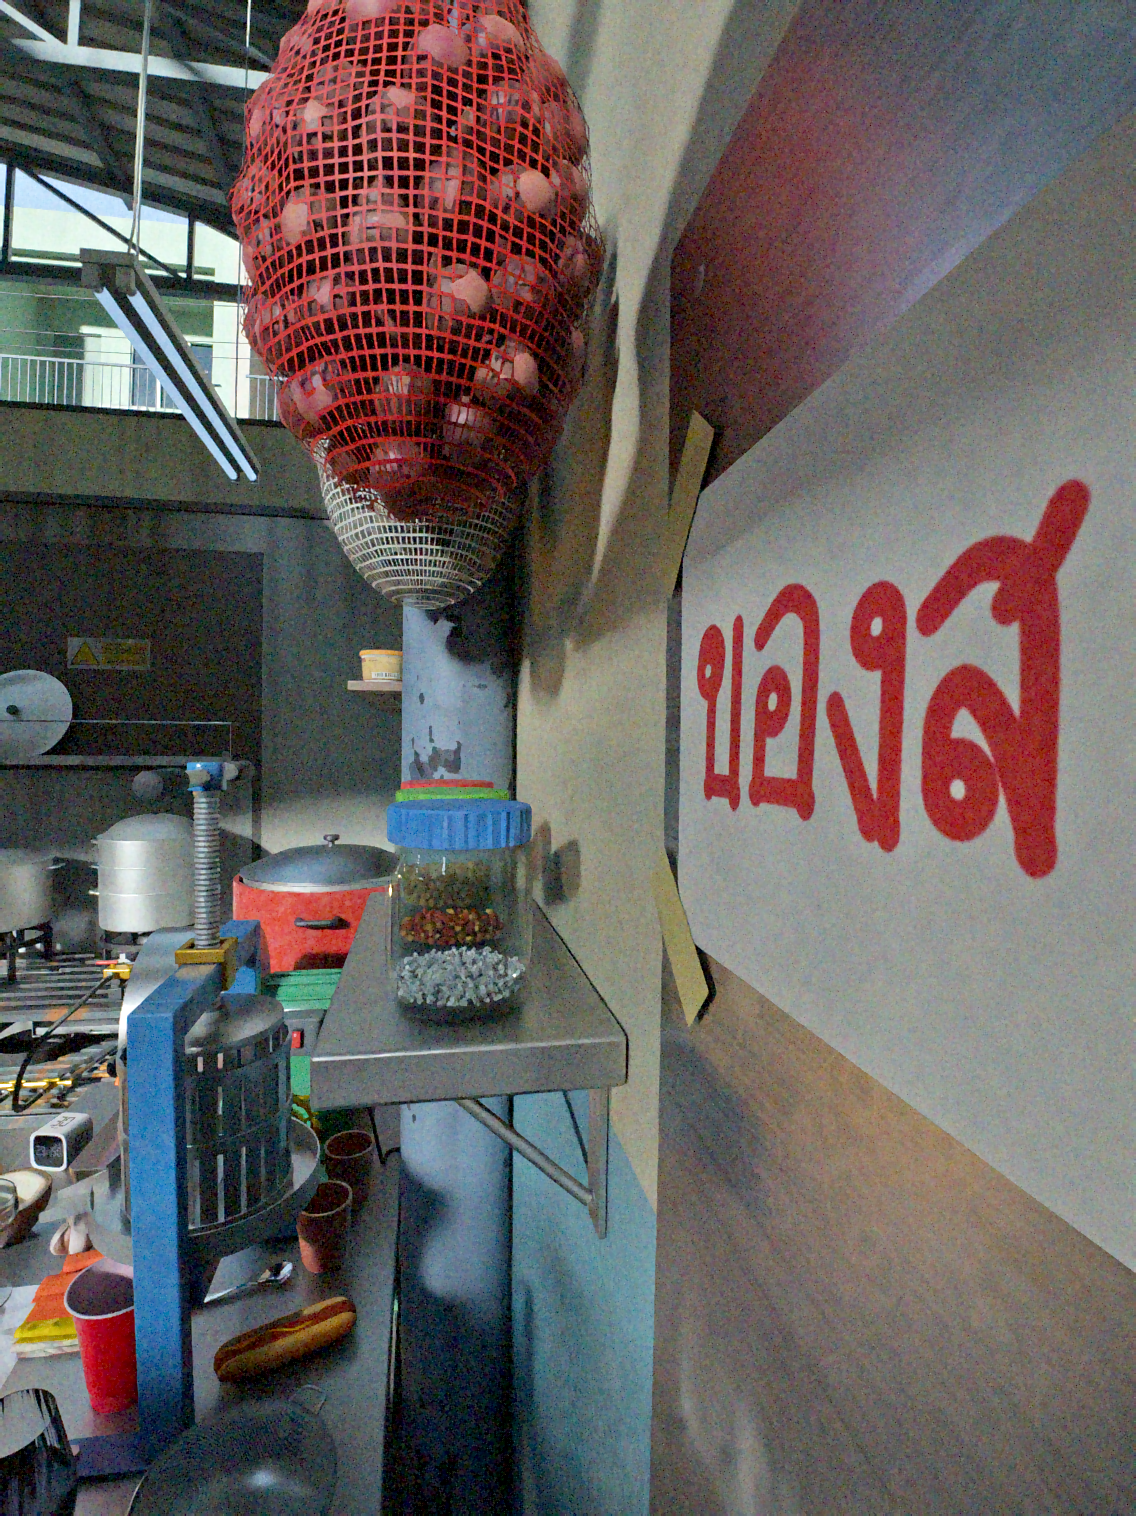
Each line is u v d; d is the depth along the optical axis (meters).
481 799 0.383
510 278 0.273
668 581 0.255
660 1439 0.257
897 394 0.130
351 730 2.854
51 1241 0.847
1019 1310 0.102
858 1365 0.140
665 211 0.274
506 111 0.262
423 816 0.320
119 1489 0.578
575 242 0.288
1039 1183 0.098
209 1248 0.652
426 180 0.249
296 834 2.819
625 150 0.332
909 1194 0.127
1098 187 0.089
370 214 0.249
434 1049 0.294
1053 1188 0.095
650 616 0.291
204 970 0.708
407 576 0.539
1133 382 0.085
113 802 2.677
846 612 0.147
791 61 0.170
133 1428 0.635
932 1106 0.120
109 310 1.554
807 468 0.162
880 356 0.135
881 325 0.137
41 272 3.897
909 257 0.128
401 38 0.249
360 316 0.262
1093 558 0.091
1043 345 0.098
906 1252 0.127
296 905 1.506
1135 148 0.084
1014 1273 0.103
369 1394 0.682
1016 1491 0.100
